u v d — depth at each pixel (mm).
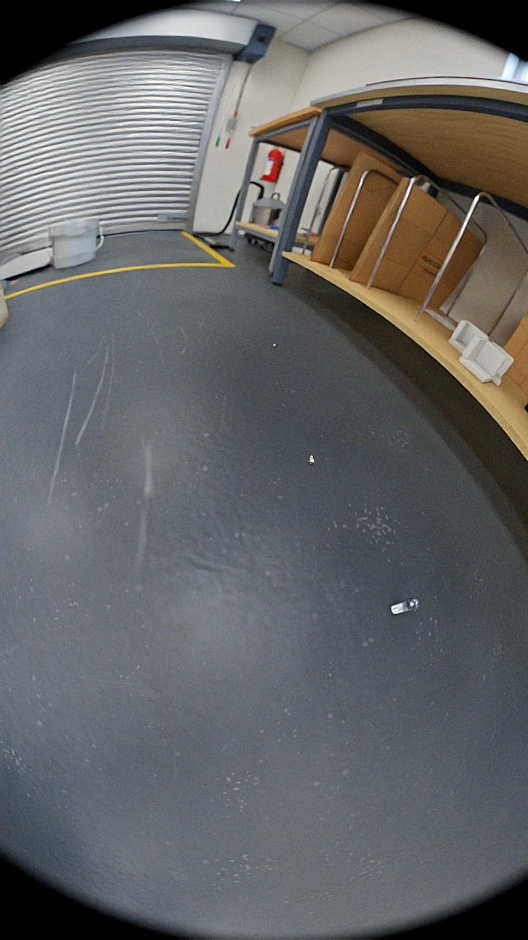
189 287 785
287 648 251
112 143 791
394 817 115
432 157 448
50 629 187
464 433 618
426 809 117
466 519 429
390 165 734
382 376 664
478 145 220
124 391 413
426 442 535
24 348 428
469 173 422
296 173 649
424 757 175
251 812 120
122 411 386
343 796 142
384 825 107
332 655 254
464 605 322
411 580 332
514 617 320
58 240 714
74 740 123
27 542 230
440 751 179
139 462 341
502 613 322
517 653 277
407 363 784
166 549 285
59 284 705
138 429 373
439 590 330
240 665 229
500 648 282
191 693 199
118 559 261
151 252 1136
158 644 221
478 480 513
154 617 237
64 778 84
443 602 319
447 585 338
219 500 340
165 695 190
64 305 586
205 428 406
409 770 164
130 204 1464
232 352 556
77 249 819
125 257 1023
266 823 111
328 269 771
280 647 250
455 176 513
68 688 158
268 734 187
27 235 1087
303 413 482
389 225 536
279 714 204
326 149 778
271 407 471
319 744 186
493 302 786
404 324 538
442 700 228
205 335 581
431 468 486
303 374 564
